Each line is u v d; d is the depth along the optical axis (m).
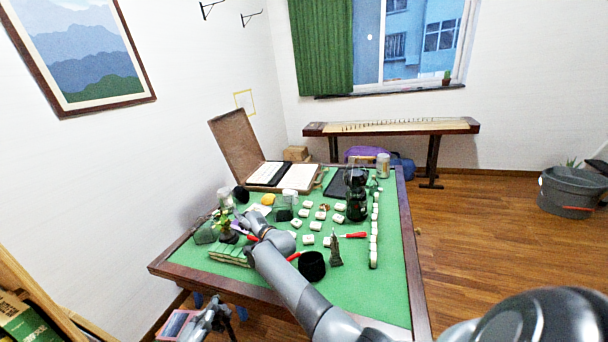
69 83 0.889
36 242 0.823
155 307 1.257
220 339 1.202
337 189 1.055
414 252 0.667
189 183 1.445
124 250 1.096
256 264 0.529
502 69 1.923
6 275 0.621
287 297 0.441
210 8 1.591
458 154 2.318
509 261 1.412
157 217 1.248
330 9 2.057
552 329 0.102
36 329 0.649
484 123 2.128
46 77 0.831
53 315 0.646
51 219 0.857
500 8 1.776
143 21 1.158
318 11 2.095
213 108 1.633
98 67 0.975
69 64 0.889
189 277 0.687
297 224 0.834
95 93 0.966
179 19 1.356
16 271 0.579
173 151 1.330
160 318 1.280
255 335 1.196
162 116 1.260
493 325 0.132
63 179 0.884
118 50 1.045
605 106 1.815
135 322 1.159
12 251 0.772
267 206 1.004
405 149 2.478
